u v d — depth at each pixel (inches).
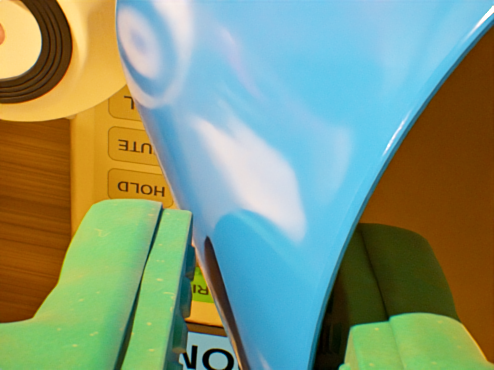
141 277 3.37
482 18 2.86
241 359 3.98
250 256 3.62
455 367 2.87
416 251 3.87
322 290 3.07
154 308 3.14
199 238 4.50
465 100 7.32
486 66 7.22
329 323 3.61
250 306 3.63
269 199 3.49
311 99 3.39
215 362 16.28
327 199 3.09
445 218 6.90
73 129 14.39
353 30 3.35
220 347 16.10
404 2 3.18
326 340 3.56
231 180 3.90
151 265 3.48
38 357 2.69
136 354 2.83
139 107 6.09
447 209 6.95
